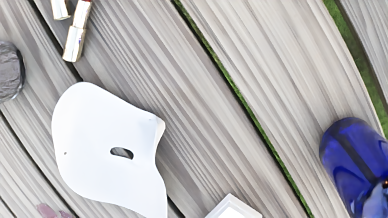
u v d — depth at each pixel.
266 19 0.294
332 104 0.313
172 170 0.359
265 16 0.293
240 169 0.349
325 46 0.294
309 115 0.319
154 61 0.321
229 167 0.350
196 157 0.351
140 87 0.332
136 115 0.336
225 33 0.303
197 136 0.342
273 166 0.344
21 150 0.381
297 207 0.358
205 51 0.319
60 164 0.333
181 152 0.351
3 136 0.378
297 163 0.339
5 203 0.430
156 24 0.308
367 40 0.558
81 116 0.334
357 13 0.544
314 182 0.344
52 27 0.320
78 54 0.312
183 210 0.376
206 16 0.300
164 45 0.314
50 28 0.322
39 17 0.325
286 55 0.303
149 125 0.340
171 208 0.381
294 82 0.310
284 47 0.300
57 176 0.385
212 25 0.302
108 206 0.389
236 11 0.295
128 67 0.326
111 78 0.332
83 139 0.346
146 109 0.339
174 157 0.354
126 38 0.316
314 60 0.301
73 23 0.297
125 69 0.327
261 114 0.325
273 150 1.139
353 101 0.308
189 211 0.376
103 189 0.362
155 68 0.323
